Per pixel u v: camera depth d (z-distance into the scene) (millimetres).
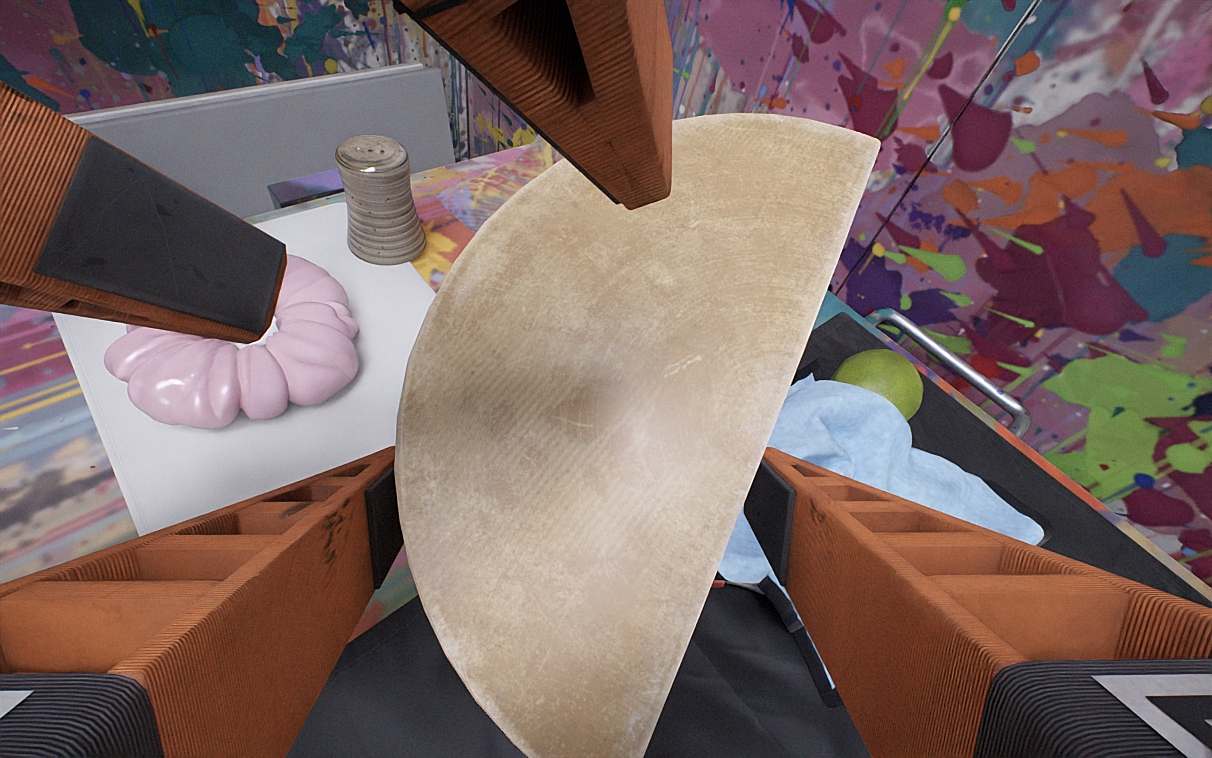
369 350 361
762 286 105
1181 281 367
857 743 272
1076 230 398
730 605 303
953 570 70
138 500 281
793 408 341
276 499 83
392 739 242
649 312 102
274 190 452
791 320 103
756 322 102
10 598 55
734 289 104
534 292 103
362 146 365
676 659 85
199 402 289
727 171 113
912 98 441
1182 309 373
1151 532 445
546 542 90
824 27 468
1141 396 411
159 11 632
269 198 792
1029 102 387
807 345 440
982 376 460
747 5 511
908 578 60
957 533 73
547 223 109
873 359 364
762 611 304
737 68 546
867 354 372
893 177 478
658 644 86
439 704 253
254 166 759
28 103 61
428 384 98
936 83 424
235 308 75
